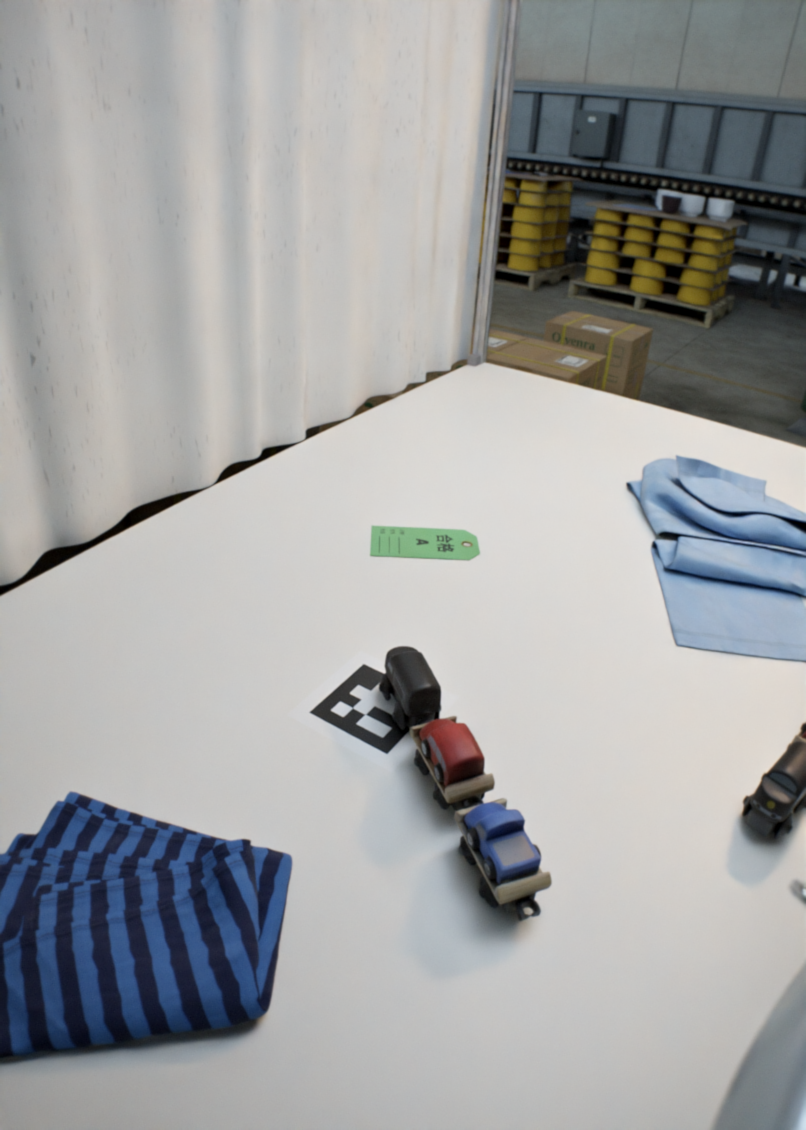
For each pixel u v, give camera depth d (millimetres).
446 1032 338
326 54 751
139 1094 303
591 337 2534
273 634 600
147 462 759
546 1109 308
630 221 5359
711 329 5271
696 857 431
